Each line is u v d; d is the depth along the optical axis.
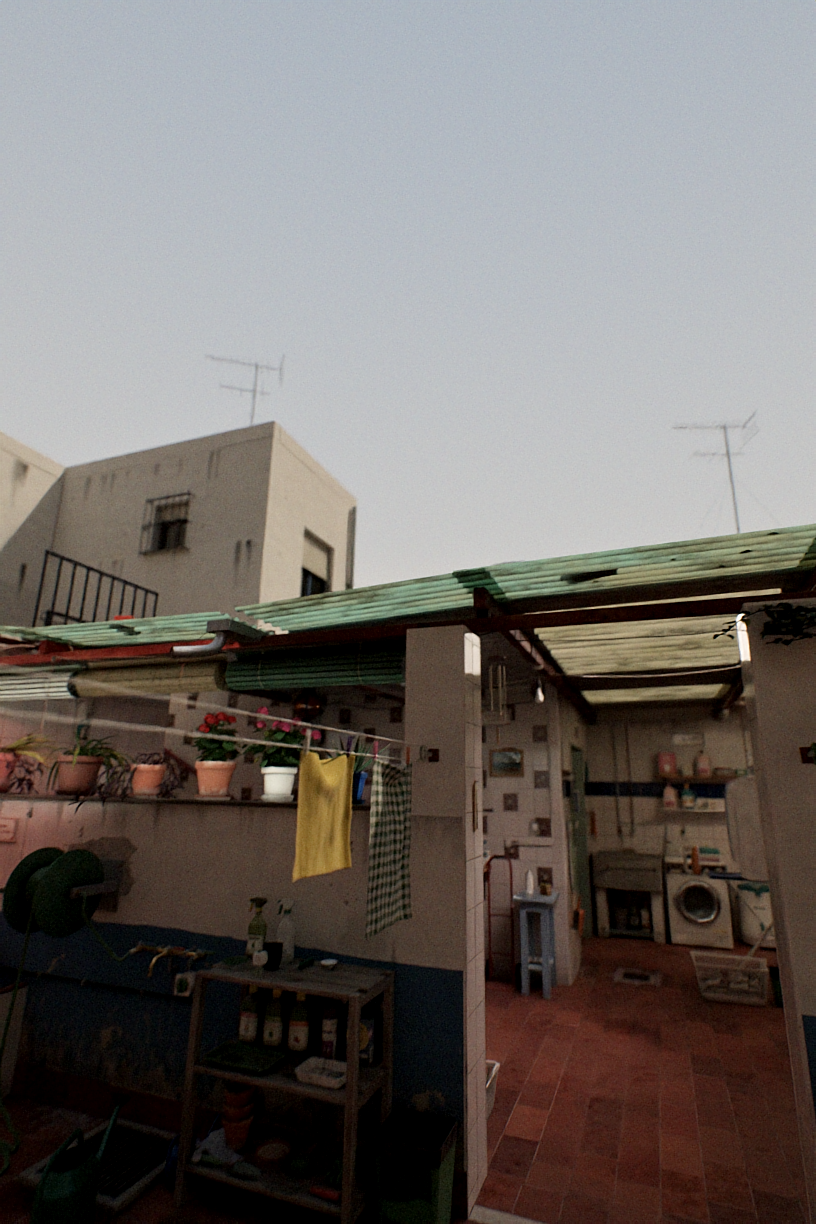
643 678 5.711
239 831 3.137
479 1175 2.532
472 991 2.641
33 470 8.978
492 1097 3.126
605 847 7.602
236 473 8.191
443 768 2.835
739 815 5.094
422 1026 2.590
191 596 7.938
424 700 2.952
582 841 7.097
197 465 8.493
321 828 1.854
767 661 2.465
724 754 7.387
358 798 3.094
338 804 1.956
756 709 2.446
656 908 6.766
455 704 2.891
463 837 2.723
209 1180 2.559
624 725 7.875
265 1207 2.401
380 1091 2.586
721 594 3.324
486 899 5.570
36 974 3.347
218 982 2.973
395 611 3.494
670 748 7.615
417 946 2.679
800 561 2.800
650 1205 2.454
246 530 7.881
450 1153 2.311
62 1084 3.138
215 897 3.093
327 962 2.718
